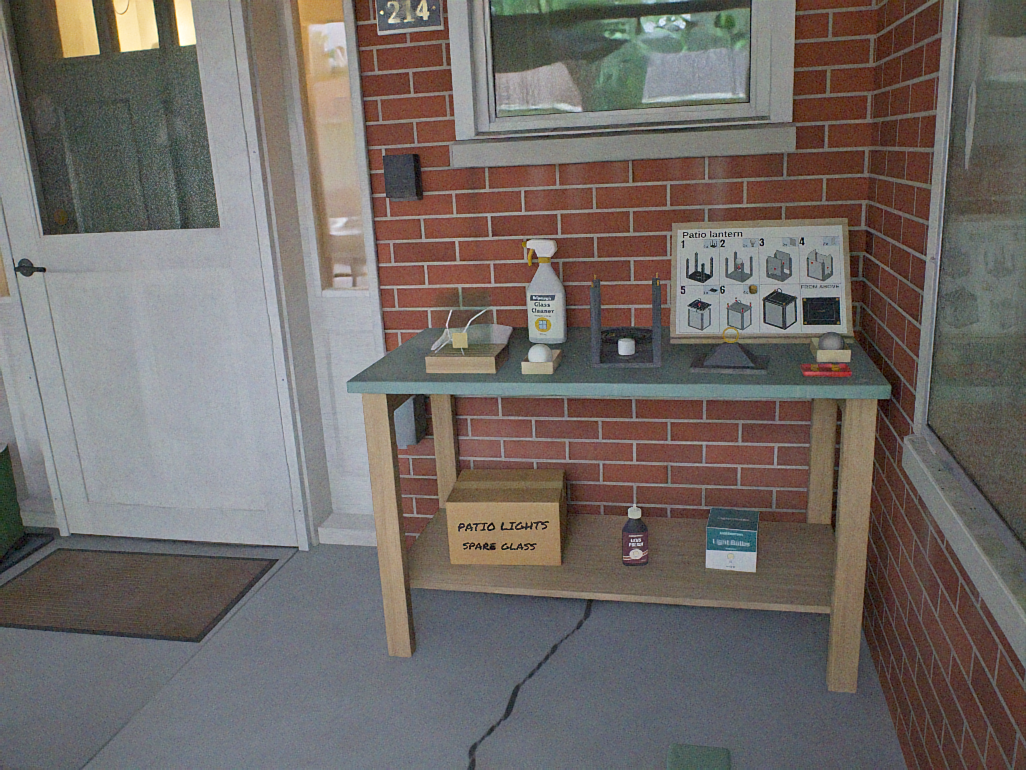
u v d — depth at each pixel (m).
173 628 2.391
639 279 2.385
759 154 2.228
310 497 2.821
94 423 2.891
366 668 2.166
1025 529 1.164
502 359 2.046
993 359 1.476
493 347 2.064
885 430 1.971
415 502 2.735
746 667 2.084
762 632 2.229
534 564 2.238
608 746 1.834
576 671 2.108
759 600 2.006
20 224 2.737
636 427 2.506
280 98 2.591
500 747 1.850
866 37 2.098
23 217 2.727
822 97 2.157
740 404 2.420
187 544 2.939
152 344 2.760
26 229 2.737
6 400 3.167
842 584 1.896
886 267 1.973
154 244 2.650
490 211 2.424
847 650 1.936
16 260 2.777
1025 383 1.510
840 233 2.173
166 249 2.646
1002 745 1.175
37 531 3.109
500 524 2.219
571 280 2.428
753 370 1.853
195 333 2.709
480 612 2.405
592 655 2.171
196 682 2.140
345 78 4.000
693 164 2.270
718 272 2.212
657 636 2.239
